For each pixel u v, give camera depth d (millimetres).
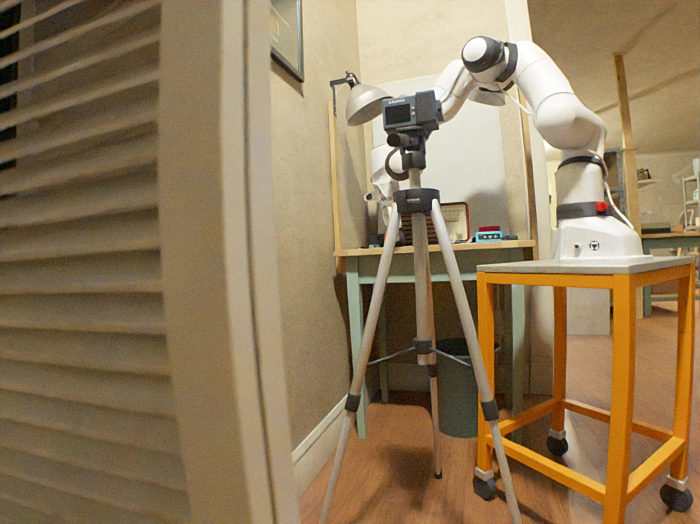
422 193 692
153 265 238
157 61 243
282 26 994
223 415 215
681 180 5980
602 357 1958
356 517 862
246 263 235
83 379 258
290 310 1016
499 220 1553
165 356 234
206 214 212
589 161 767
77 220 269
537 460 738
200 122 212
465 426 1234
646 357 1864
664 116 4232
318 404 1154
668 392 1387
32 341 272
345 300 1442
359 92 1235
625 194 2873
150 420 246
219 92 208
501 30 1555
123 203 232
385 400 1634
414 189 693
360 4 1779
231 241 217
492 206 1567
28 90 407
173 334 221
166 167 219
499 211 1558
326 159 1314
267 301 255
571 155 825
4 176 283
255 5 246
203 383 217
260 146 252
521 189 1568
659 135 5034
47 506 269
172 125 217
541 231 1530
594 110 4111
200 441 220
